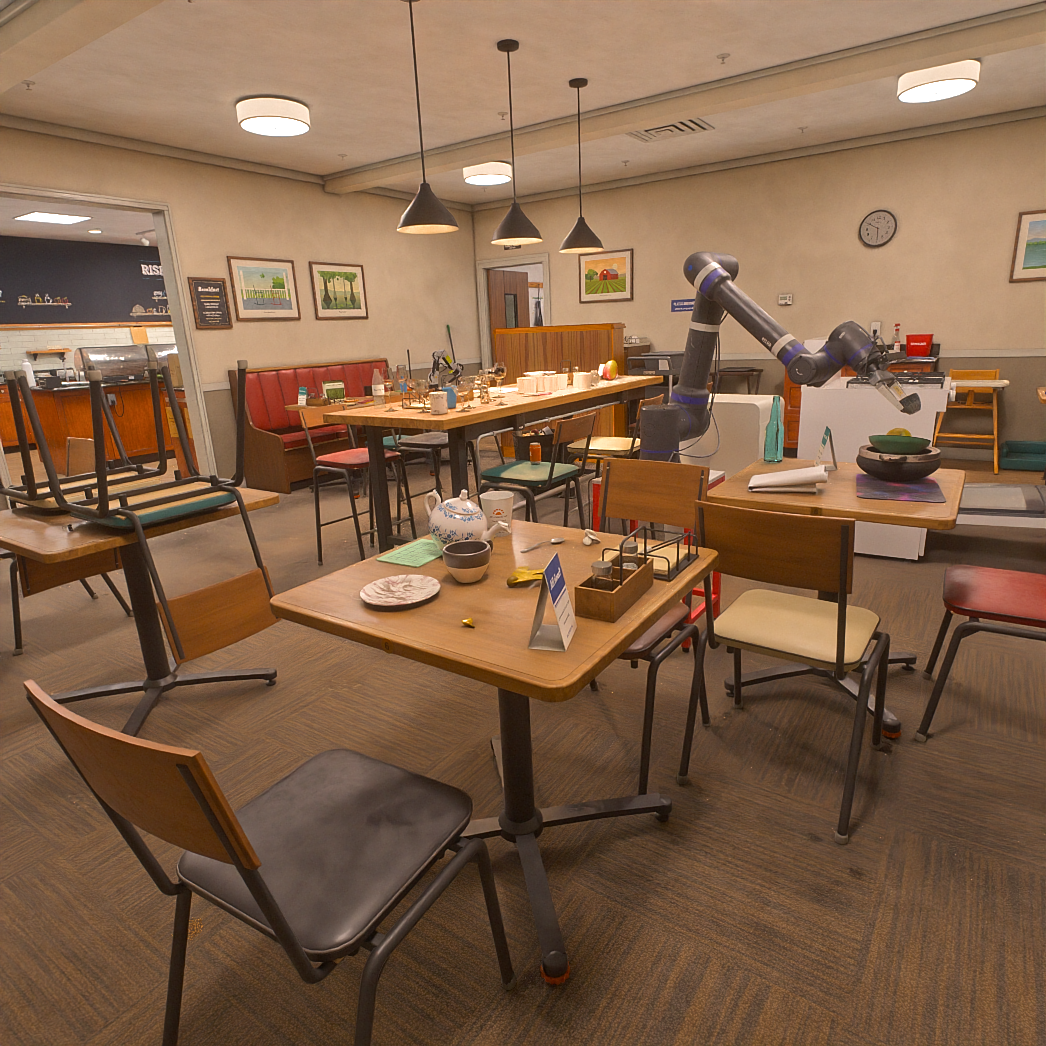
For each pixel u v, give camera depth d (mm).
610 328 6084
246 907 1023
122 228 8682
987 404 5492
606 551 1656
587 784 1957
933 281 5775
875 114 5128
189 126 4706
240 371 2095
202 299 5532
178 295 5375
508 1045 1254
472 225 8203
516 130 5098
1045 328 5440
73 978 1424
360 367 6857
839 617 1575
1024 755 2001
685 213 6778
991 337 5651
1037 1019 1259
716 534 1653
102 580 3841
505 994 1350
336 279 6617
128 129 4714
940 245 5684
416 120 4792
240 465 2235
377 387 3436
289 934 885
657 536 4198
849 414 3528
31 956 1480
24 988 1407
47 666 2830
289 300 6209
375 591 1443
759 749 2082
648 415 2654
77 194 4699
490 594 1419
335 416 3298
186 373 5585
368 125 4858
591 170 6573
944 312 5788
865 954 1401
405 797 1228
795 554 1548
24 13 2936
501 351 6707
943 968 1364
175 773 745
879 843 1693
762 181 6314
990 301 5593
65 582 2716
